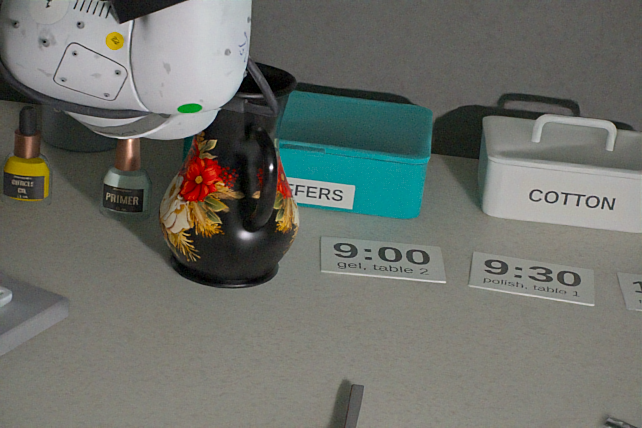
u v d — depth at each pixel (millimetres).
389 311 1028
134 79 732
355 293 1048
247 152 1001
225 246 1003
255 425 877
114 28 726
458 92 1311
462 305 1048
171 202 1023
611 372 981
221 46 729
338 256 1098
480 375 959
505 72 1300
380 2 1283
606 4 1267
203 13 714
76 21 726
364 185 1164
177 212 1016
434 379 948
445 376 953
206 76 732
